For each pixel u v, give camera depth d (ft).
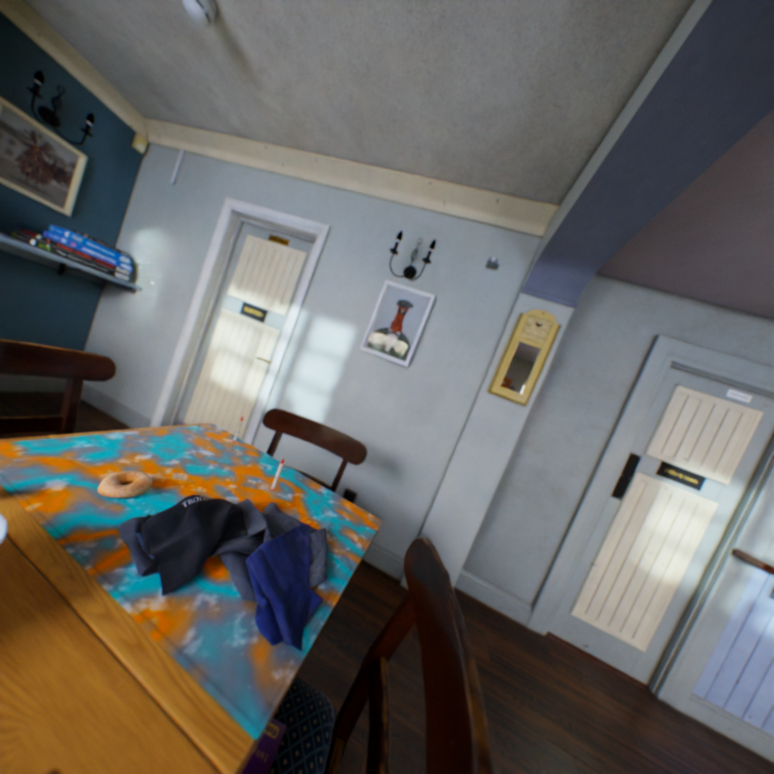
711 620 4.589
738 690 4.509
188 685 0.996
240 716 0.969
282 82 4.105
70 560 1.248
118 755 0.795
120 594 1.192
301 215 5.772
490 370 4.769
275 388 5.842
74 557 1.265
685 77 2.120
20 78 4.869
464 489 4.833
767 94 2.041
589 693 4.301
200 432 2.992
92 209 6.327
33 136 5.197
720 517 4.735
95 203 6.335
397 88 3.550
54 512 1.441
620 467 4.936
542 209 4.456
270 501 2.265
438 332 5.081
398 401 5.230
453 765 0.837
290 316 5.751
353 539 2.201
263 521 1.891
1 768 0.708
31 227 5.606
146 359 6.668
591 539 5.169
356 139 4.604
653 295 4.903
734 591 4.519
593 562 5.148
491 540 5.449
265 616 1.287
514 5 2.464
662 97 2.267
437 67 3.154
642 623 4.964
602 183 3.054
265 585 1.405
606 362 5.051
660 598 4.909
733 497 4.699
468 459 4.827
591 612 5.149
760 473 4.552
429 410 5.093
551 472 5.226
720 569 4.607
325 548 1.907
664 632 4.887
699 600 4.692
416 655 3.801
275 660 1.176
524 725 3.450
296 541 1.896
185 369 6.575
